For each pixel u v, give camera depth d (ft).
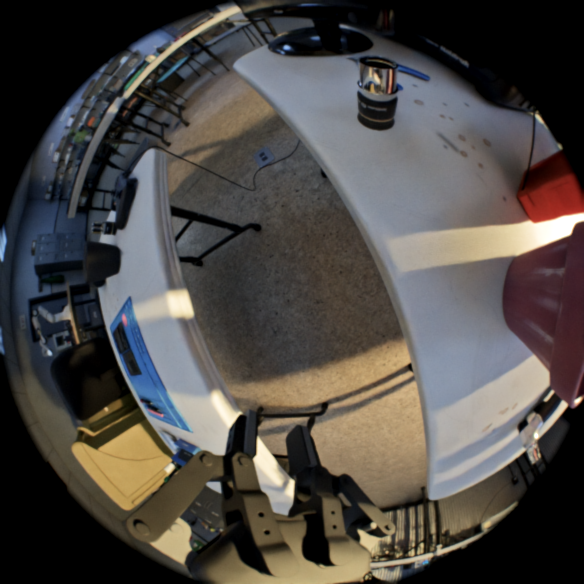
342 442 2.890
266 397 3.213
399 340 2.329
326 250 2.464
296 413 2.787
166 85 2.390
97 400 1.770
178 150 3.083
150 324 0.852
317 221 2.434
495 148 0.212
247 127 2.468
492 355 0.358
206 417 0.830
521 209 0.233
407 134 0.346
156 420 1.260
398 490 2.677
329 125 0.416
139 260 0.814
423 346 0.446
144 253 0.784
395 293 0.469
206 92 2.572
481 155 0.258
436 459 0.454
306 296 2.653
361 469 2.886
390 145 0.377
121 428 2.513
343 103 0.378
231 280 3.012
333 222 2.371
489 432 0.347
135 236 0.812
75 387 1.263
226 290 3.077
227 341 3.260
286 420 3.181
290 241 2.597
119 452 1.652
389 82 0.172
